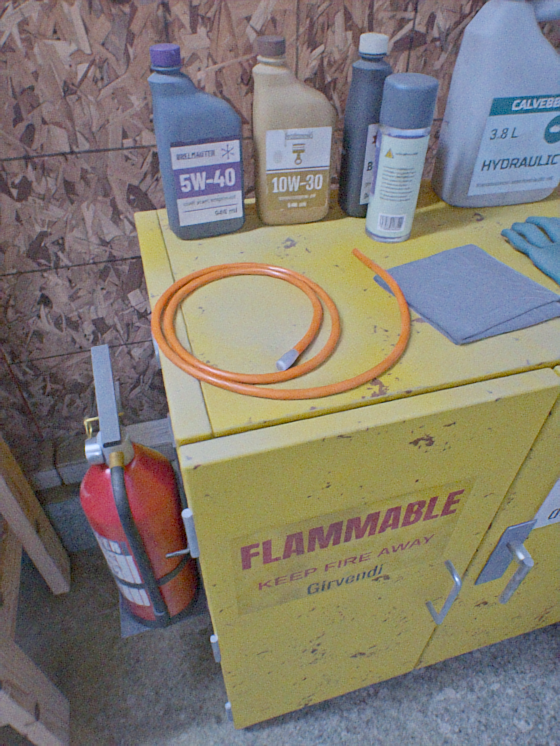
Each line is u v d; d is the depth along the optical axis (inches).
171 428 25.98
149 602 32.11
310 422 19.22
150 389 48.21
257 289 25.34
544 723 43.03
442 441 21.24
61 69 30.04
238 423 18.94
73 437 49.36
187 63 31.63
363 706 43.83
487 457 23.21
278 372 20.42
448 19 34.16
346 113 27.86
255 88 25.83
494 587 35.67
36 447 48.44
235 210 28.26
